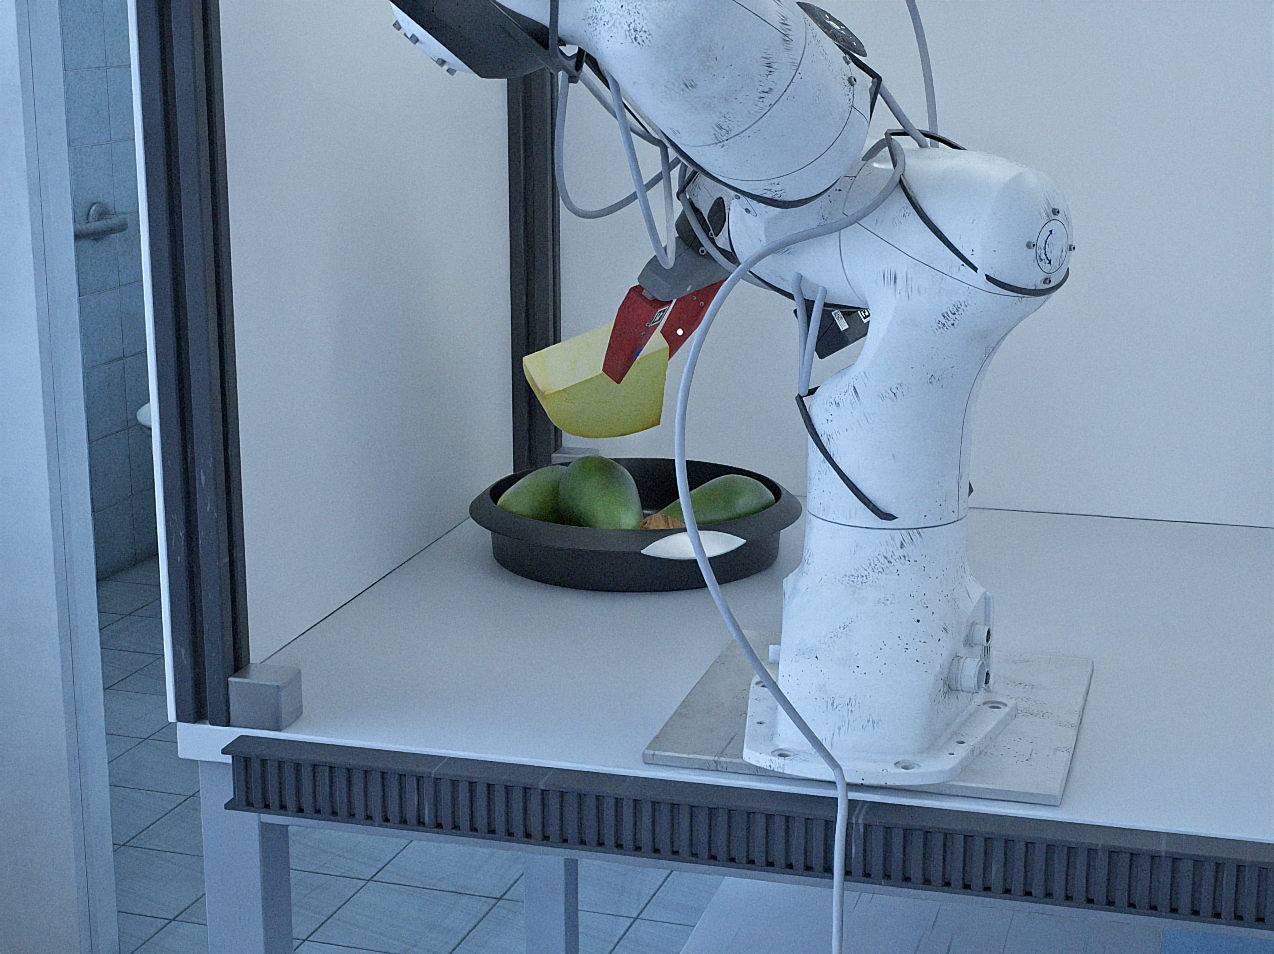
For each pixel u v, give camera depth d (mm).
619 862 1431
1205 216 1947
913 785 1363
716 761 1397
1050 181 1345
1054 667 1574
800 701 1383
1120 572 1851
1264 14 1894
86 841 2639
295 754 1439
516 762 1424
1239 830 1305
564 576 1802
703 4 1201
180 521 1453
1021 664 1580
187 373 1436
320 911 2982
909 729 1367
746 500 1853
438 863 3139
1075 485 2037
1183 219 1953
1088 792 1364
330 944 2886
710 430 2125
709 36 1209
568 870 2232
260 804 1452
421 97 1853
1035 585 1813
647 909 2986
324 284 1684
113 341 4539
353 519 1769
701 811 1362
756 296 2081
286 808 1451
